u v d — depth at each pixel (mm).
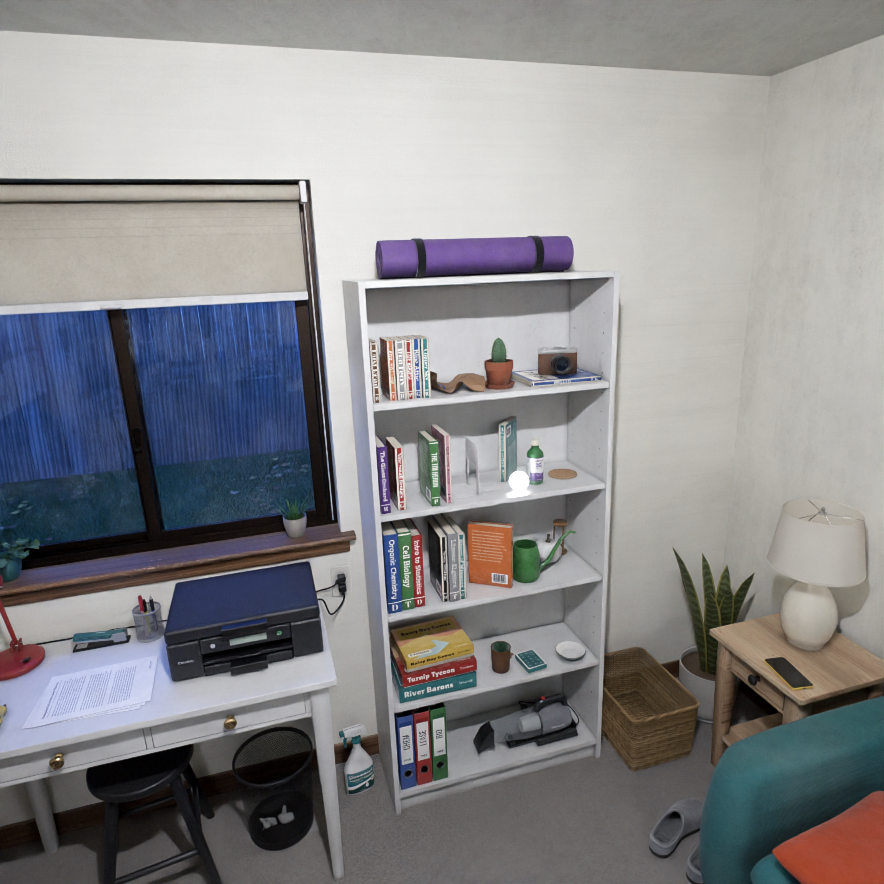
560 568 2232
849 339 2040
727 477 2627
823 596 2012
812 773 1582
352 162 1882
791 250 2217
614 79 2055
